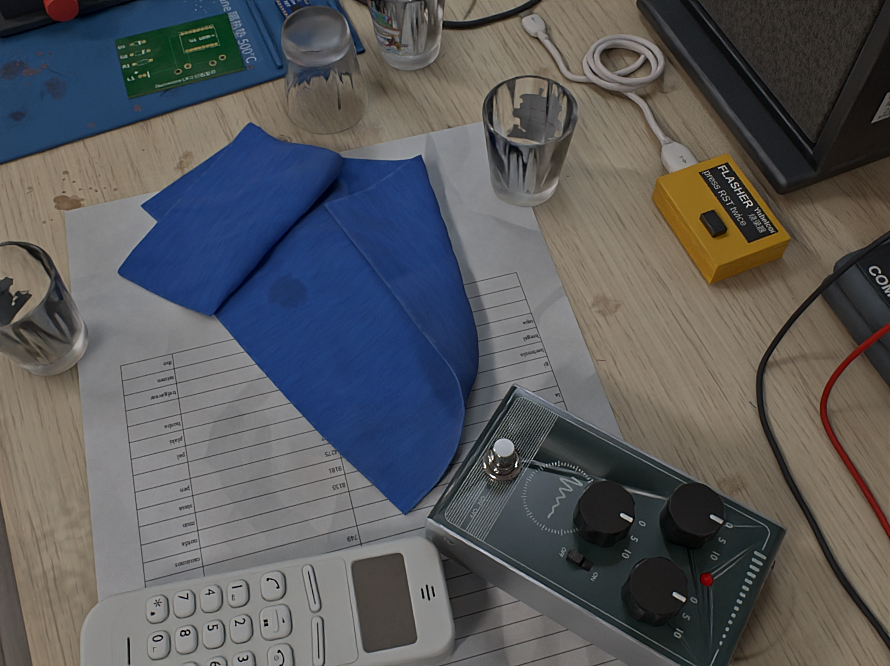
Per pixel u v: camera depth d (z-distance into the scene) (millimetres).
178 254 514
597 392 472
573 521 397
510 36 597
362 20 606
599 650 410
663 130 557
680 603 365
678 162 528
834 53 475
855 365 478
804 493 445
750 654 410
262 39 594
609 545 390
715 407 468
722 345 485
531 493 405
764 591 423
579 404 469
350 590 401
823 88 493
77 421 469
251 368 481
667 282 504
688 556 392
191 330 493
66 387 478
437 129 560
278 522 441
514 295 501
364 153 550
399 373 477
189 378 479
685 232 507
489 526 398
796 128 525
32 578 430
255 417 467
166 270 509
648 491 406
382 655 387
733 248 493
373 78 581
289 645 391
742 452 456
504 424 421
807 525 438
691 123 559
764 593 422
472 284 504
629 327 491
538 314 495
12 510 446
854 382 474
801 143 522
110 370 482
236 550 434
